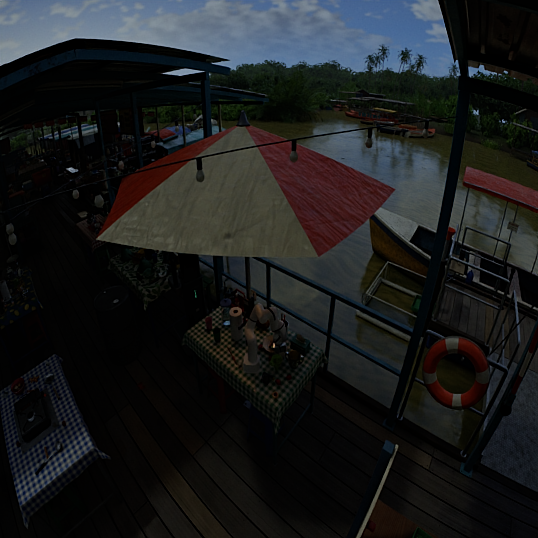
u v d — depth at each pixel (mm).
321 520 2103
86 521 1914
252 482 2370
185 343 2804
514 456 2246
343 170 1837
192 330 2782
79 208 8184
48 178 10555
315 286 2967
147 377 3265
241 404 3030
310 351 2574
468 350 1973
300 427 2825
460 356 3986
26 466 1514
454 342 2048
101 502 1952
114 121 9540
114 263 3812
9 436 1653
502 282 5356
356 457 2531
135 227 1330
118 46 2206
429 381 2262
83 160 9940
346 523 2067
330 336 3047
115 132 9749
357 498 2226
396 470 2390
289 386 2273
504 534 1702
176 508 2146
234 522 2092
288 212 1305
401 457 2486
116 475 2302
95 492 2137
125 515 2031
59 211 8119
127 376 3252
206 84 2970
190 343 2745
